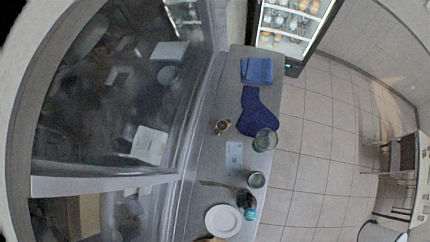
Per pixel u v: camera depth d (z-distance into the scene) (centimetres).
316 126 159.8
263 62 67.7
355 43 129.8
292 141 156.9
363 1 68.8
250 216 34.5
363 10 79.4
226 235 55.2
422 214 63.8
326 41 149.8
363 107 164.9
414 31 50.0
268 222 142.0
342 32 124.3
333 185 147.5
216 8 45.4
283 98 165.8
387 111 164.5
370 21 86.9
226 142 63.6
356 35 117.3
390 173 100.3
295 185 148.6
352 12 90.4
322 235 136.8
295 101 165.2
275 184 149.2
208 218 56.6
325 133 158.3
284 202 145.6
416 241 84.1
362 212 139.3
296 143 156.5
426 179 71.6
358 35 115.6
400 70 119.7
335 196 145.0
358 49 136.2
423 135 80.9
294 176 150.3
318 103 165.0
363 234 124.0
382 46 107.5
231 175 60.8
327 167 151.3
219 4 43.2
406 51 84.8
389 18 65.0
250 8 114.1
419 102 141.5
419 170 74.9
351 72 175.3
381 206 138.6
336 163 151.9
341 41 138.5
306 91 167.7
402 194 138.9
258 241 138.1
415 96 138.3
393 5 45.9
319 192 146.5
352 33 117.9
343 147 155.1
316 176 149.8
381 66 138.7
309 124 160.3
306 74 172.3
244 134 63.2
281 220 142.1
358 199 142.9
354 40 126.2
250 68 67.6
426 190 69.1
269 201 146.1
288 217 142.5
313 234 137.6
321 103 165.0
